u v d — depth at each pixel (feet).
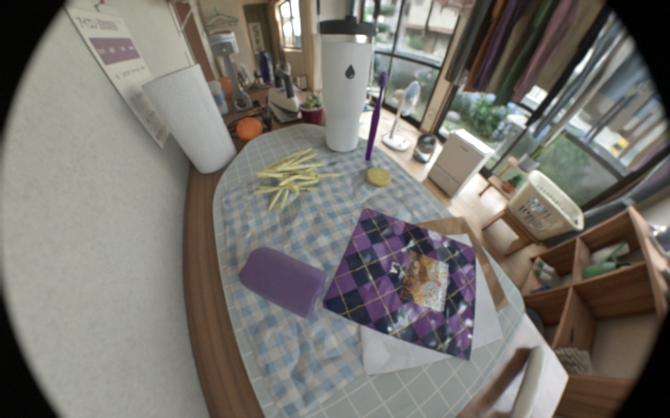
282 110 1.735
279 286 0.468
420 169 5.055
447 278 0.640
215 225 0.781
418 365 0.460
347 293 0.616
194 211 0.951
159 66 0.945
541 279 2.515
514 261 3.195
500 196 4.556
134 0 0.509
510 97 2.451
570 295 1.391
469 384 0.401
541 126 1.701
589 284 1.222
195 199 1.012
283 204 0.819
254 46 12.010
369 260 0.693
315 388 0.422
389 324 0.543
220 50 1.217
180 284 0.665
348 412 0.379
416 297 0.599
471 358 0.456
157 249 0.602
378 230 0.783
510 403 0.376
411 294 0.607
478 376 0.412
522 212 2.702
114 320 0.280
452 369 0.442
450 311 0.559
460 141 3.399
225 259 0.679
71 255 0.220
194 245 0.812
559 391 0.339
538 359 0.415
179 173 1.042
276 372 0.444
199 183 1.107
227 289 0.603
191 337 0.545
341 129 0.994
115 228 0.403
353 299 0.602
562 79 1.182
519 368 0.457
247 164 1.071
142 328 0.361
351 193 0.927
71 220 0.241
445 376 0.430
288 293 0.458
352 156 1.130
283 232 0.772
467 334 0.503
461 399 0.374
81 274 0.234
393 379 0.440
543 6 0.846
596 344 0.897
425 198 0.924
